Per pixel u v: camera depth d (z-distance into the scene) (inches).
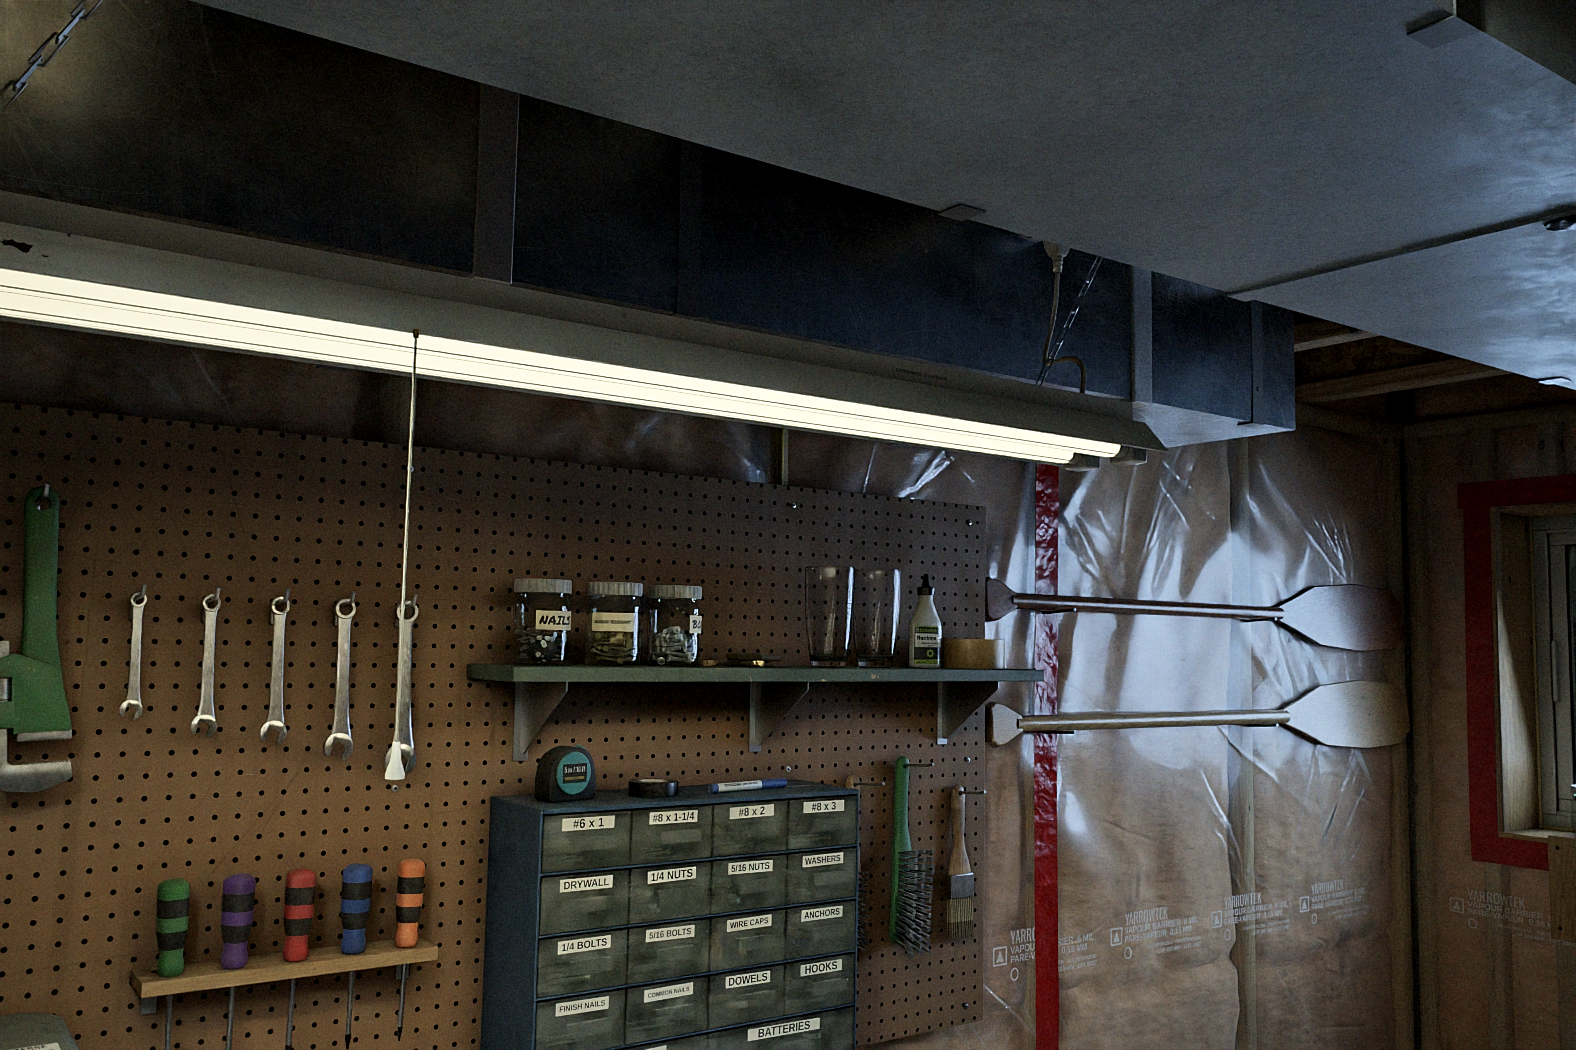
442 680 66.24
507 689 68.26
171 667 58.90
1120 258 43.99
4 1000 54.34
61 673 54.36
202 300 31.76
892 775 83.11
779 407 43.80
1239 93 30.61
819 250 56.76
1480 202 37.84
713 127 33.43
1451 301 48.38
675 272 52.40
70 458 57.09
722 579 76.54
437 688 66.06
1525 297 47.61
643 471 73.91
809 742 79.46
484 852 66.94
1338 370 112.76
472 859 66.54
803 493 80.44
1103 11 26.83
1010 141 33.75
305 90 44.20
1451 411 122.37
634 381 40.24
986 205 38.91
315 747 62.36
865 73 29.87
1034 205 38.78
